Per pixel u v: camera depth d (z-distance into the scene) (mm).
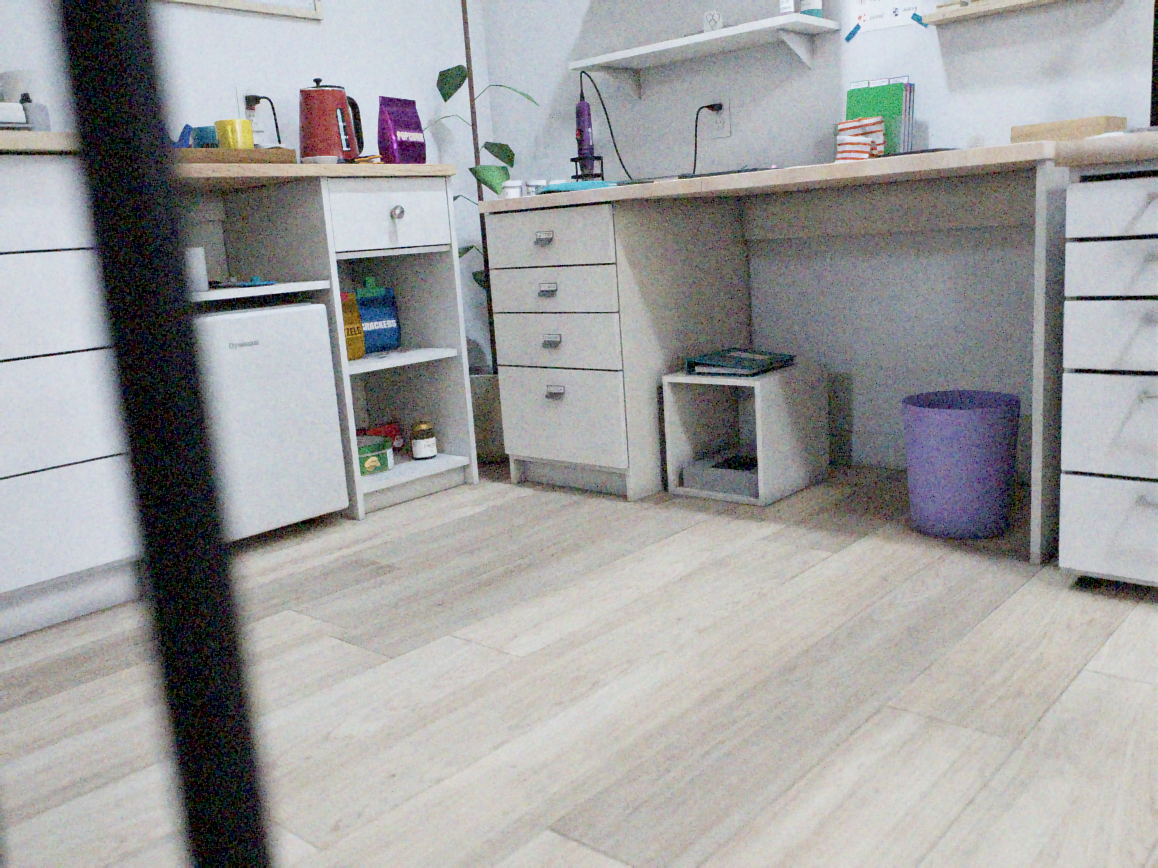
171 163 250
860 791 1193
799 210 2682
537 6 3174
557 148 3229
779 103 2693
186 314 255
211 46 2649
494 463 3072
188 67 2607
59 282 1852
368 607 1919
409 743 1384
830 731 1336
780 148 2716
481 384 3005
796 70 2644
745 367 2415
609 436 2513
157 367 252
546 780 1266
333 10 2913
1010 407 2012
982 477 2028
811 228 2668
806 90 2636
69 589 1963
